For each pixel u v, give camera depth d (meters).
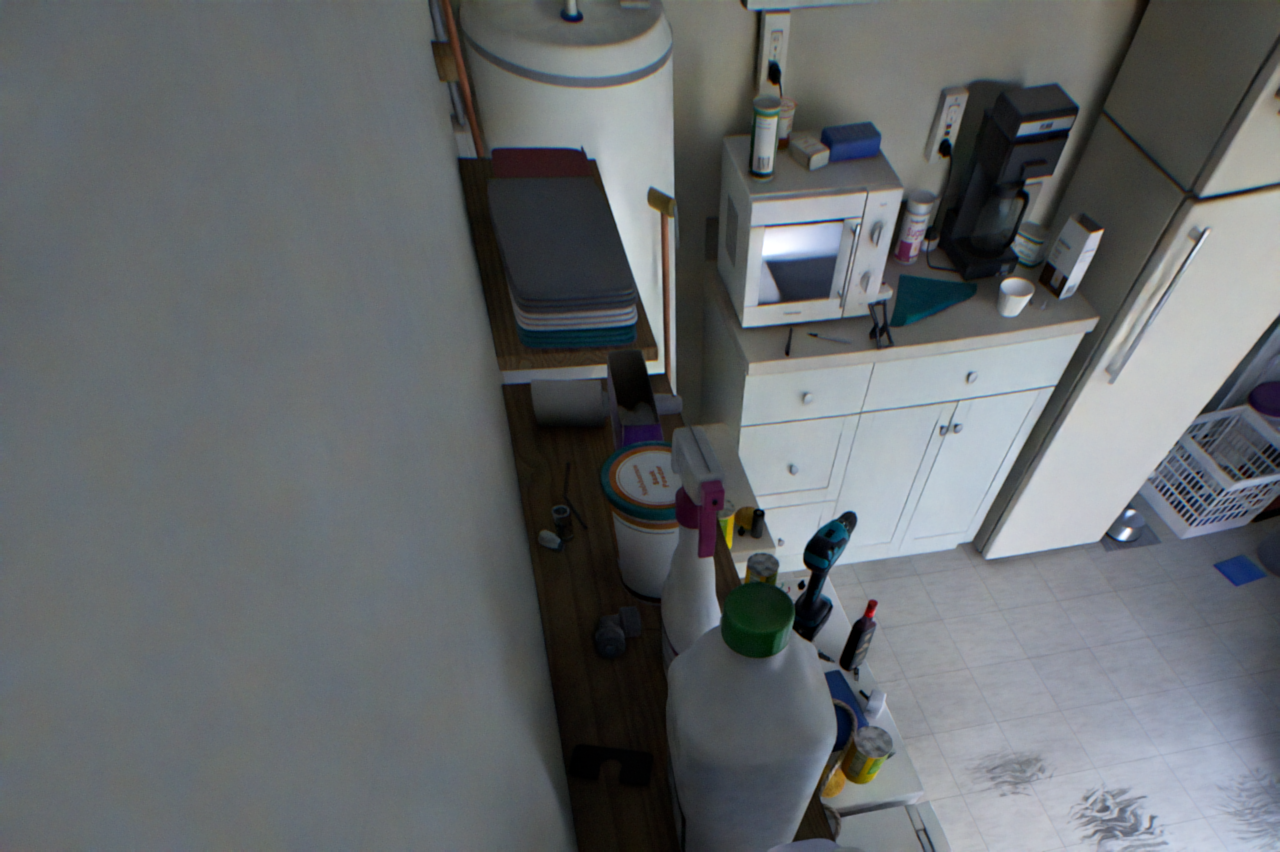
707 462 0.428
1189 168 1.801
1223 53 1.713
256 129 0.149
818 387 1.979
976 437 2.293
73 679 0.060
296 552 0.111
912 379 2.034
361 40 0.345
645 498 0.618
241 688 0.085
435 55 1.176
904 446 2.249
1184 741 2.434
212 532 0.087
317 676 0.108
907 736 2.385
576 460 0.843
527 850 0.296
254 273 0.125
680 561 0.521
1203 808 2.299
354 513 0.146
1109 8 1.900
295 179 0.168
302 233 0.161
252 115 0.149
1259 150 1.737
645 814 0.606
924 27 1.817
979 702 2.478
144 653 0.069
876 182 1.728
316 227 0.175
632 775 0.619
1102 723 2.458
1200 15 1.756
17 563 0.058
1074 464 2.436
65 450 0.067
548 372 1.051
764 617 0.360
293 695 0.099
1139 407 2.290
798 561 2.616
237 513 0.095
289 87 0.186
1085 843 2.211
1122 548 2.916
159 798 0.066
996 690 2.510
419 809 0.148
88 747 0.060
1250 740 2.448
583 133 1.422
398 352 0.239
